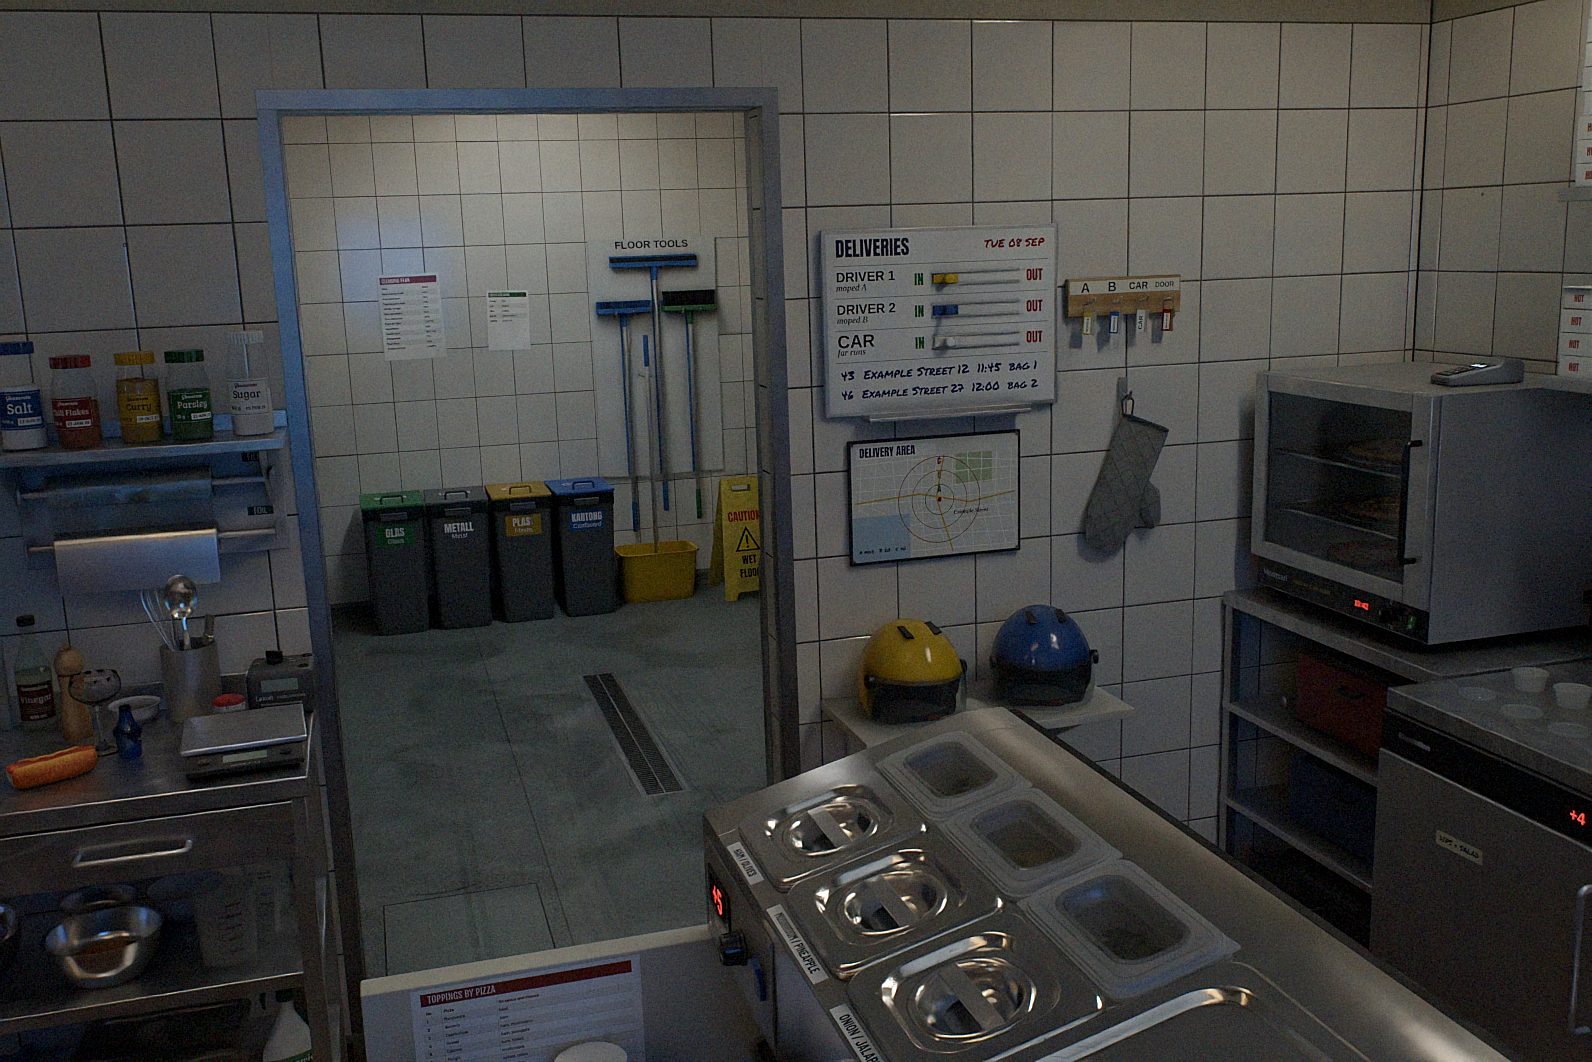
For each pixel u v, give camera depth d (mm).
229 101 2873
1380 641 3223
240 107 2880
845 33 3192
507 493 7137
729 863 1467
